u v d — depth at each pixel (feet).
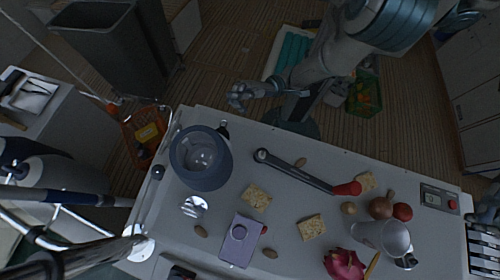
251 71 5.775
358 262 1.275
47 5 5.066
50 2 5.062
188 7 5.161
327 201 1.712
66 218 2.118
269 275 1.444
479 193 4.508
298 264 1.482
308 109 3.973
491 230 0.576
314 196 1.729
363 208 1.689
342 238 1.576
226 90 5.452
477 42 4.894
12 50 5.413
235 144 1.900
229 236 1.015
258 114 5.190
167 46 4.287
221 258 0.964
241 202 1.686
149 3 3.089
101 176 2.541
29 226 1.200
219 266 1.575
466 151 4.640
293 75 1.475
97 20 3.165
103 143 4.208
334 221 1.638
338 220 1.642
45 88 2.937
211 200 1.680
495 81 4.188
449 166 4.833
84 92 5.284
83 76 5.543
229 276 1.543
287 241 1.561
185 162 1.415
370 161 1.892
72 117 3.156
